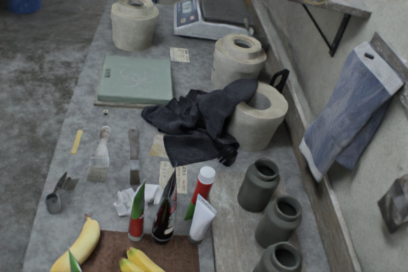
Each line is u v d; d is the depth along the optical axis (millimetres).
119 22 1295
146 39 1373
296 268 663
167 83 1204
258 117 987
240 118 1010
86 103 1117
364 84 713
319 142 865
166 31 1559
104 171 922
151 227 843
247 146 1077
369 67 699
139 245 798
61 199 847
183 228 858
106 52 1350
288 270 659
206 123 1049
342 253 798
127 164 970
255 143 1069
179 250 808
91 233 748
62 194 858
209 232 864
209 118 1034
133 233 776
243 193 883
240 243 840
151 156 1008
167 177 963
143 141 1044
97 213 841
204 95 1125
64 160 936
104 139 1002
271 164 867
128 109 1133
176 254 800
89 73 1234
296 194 1006
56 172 902
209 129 1031
